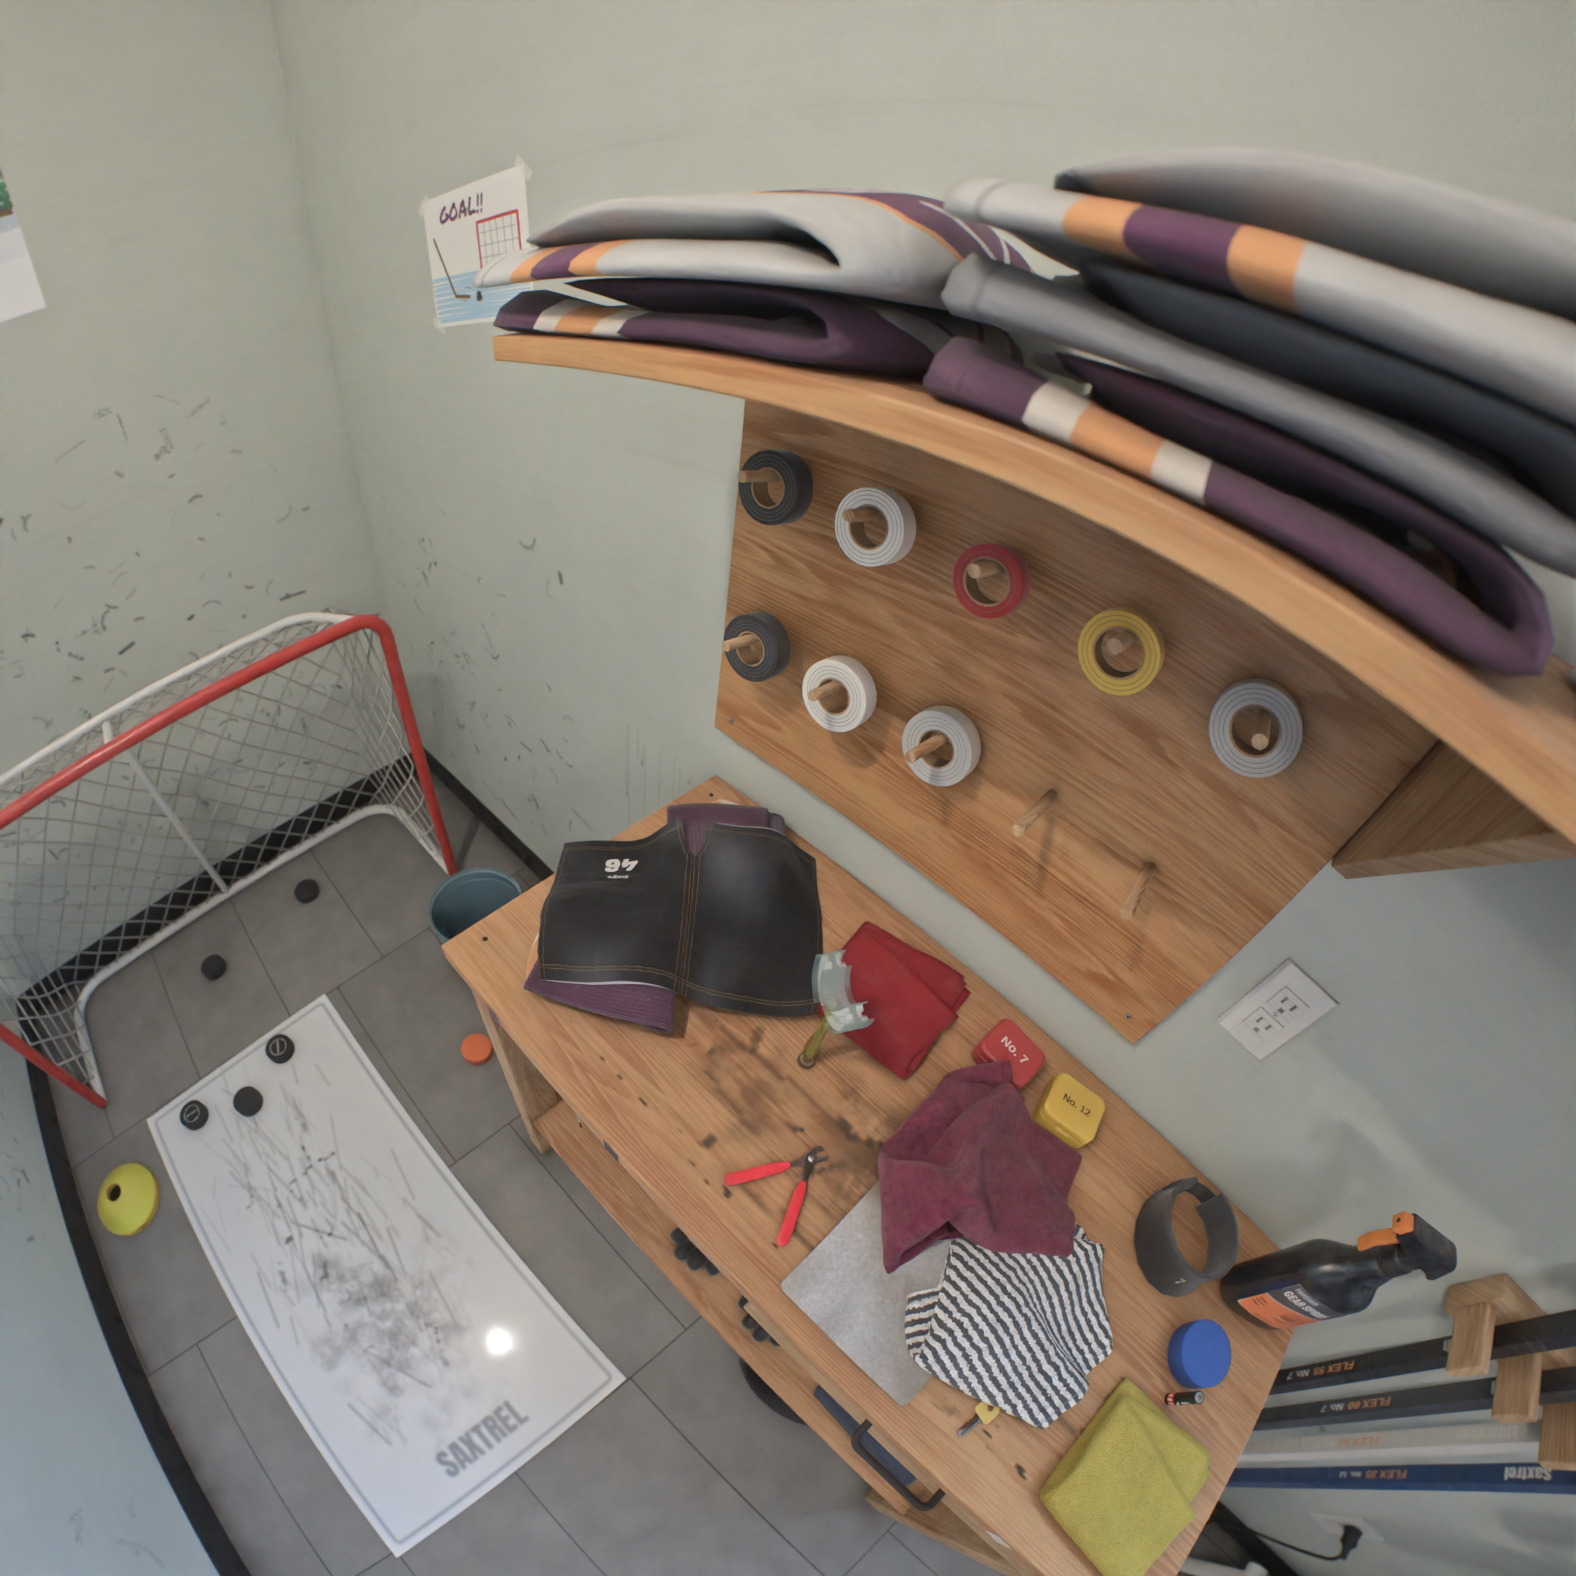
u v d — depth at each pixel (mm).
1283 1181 530
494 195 600
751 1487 1037
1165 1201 573
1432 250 76
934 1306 552
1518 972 268
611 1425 1119
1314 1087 466
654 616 928
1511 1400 268
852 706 653
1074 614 461
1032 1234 556
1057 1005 723
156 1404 1058
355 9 473
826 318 242
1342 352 114
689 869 833
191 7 484
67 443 915
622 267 269
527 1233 1358
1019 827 523
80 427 912
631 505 823
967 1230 564
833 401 256
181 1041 1616
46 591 1076
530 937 844
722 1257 614
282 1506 975
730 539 736
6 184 526
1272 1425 556
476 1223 1364
